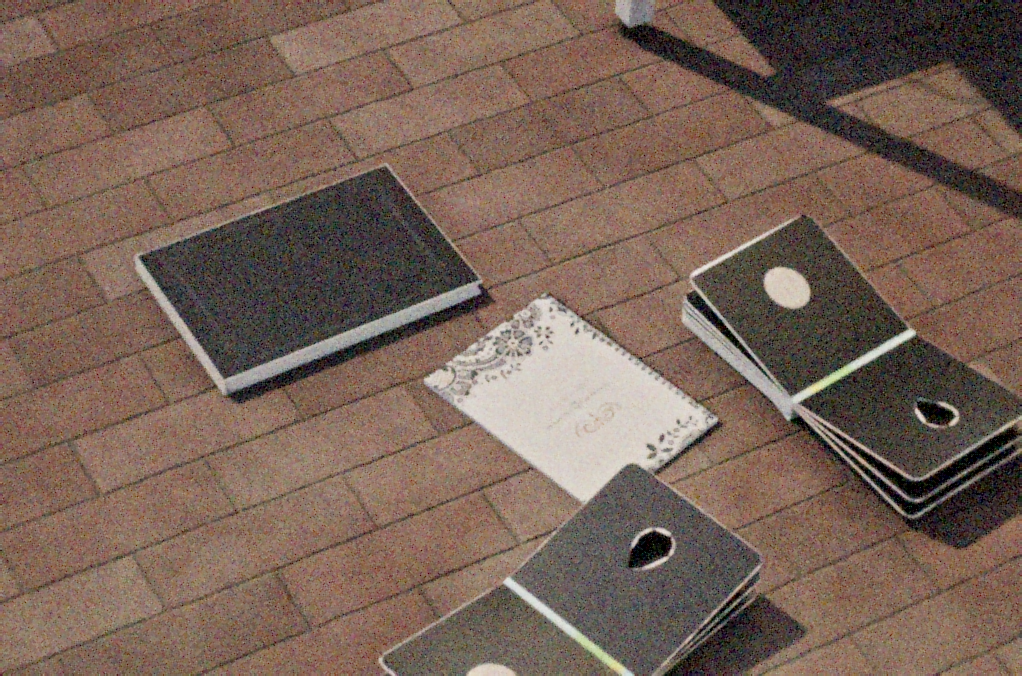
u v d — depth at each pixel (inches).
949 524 92.63
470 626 86.04
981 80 110.11
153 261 98.19
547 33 110.36
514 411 94.87
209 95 106.22
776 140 106.51
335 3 110.87
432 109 106.47
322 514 91.13
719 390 96.51
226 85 106.72
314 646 87.09
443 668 84.21
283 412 94.36
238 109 105.73
